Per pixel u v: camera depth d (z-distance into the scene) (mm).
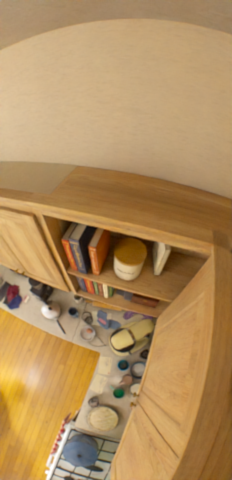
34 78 450
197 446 135
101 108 527
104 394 1058
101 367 1206
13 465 689
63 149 707
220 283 339
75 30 284
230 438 157
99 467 579
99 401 1016
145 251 795
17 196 529
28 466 751
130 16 217
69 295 1603
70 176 691
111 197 603
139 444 345
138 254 784
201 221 546
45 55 368
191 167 614
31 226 635
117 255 778
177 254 983
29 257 894
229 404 216
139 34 280
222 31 189
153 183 671
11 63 385
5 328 2095
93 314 1499
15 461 756
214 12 109
